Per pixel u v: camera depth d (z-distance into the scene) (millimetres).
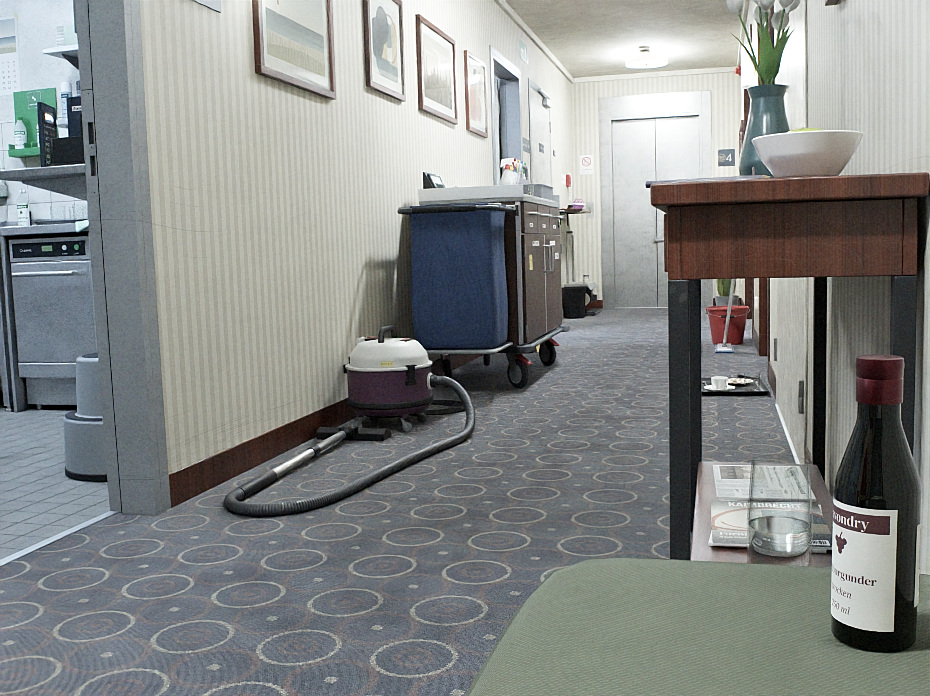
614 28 7828
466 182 5876
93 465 3007
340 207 3907
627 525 2373
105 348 2596
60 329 4362
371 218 4258
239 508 2563
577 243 10339
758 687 566
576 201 9475
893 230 1177
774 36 4076
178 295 2723
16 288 4405
